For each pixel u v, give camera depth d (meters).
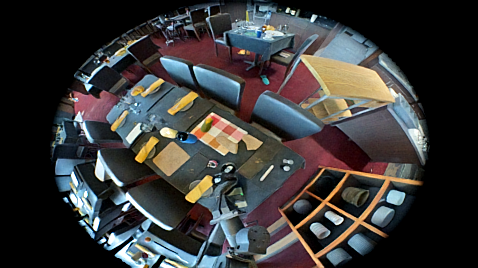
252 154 0.630
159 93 0.670
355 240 0.334
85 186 0.600
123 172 0.504
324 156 1.366
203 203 0.600
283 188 1.327
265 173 0.617
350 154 1.363
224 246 1.217
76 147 0.809
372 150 1.121
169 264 0.491
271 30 0.737
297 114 0.480
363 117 0.860
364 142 1.145
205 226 1.267
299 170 1.350
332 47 1.686
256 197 0.603
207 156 0.631
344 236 0.389
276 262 0.854
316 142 1.388
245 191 0.608
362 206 0.617
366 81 0.447
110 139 0.624
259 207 1.301
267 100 0.505
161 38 1.782
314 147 1.381
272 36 0.773
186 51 1.625
